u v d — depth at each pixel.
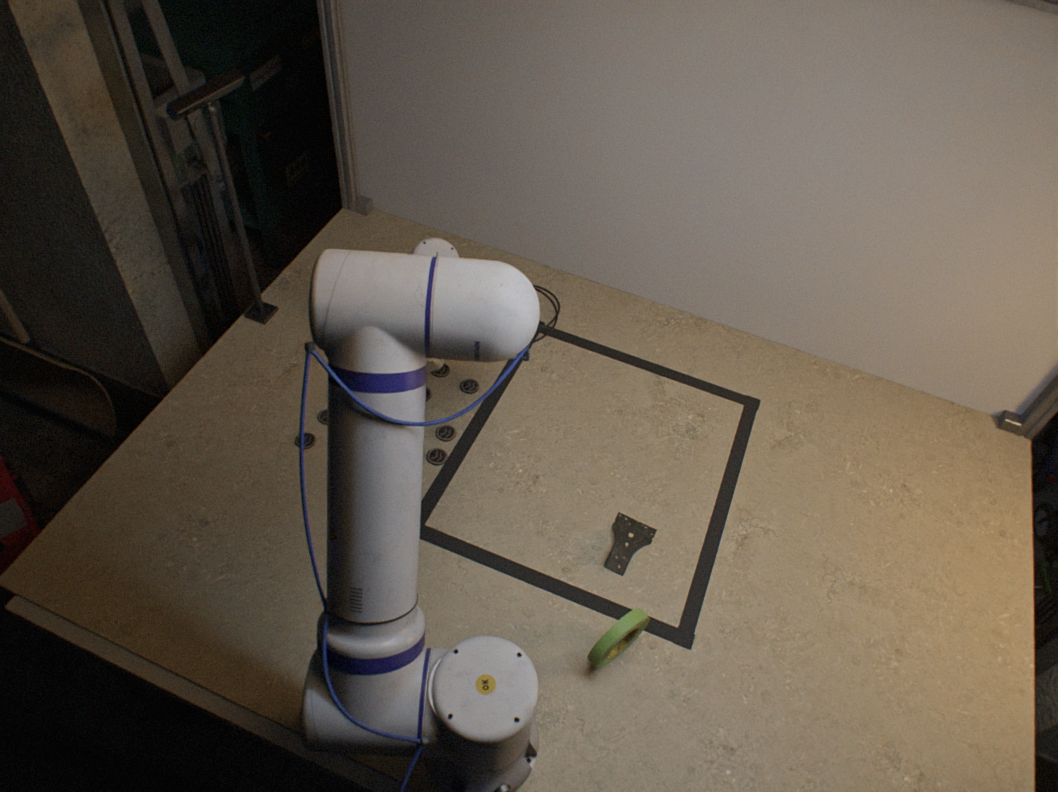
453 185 2.083
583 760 1.353
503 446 1.763
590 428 1.816
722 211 1.830
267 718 1.361
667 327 2.046
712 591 1.578
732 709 1.430
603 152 1.839
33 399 2.593
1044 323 1.715
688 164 1.777
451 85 1.866
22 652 2.162
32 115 1.677
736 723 1.414
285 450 1.708
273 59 2.727
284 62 2.792
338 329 0.981
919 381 1.956
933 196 1.612
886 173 1.617
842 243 1.769
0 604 2.243
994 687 1.494
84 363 2.456
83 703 2.092
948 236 1.661
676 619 1.534
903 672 1.500
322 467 1.689
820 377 1.978
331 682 1.118
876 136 1.571
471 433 1.778
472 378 1.882
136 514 1.580
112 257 1.955
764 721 1.420
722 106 1.651
